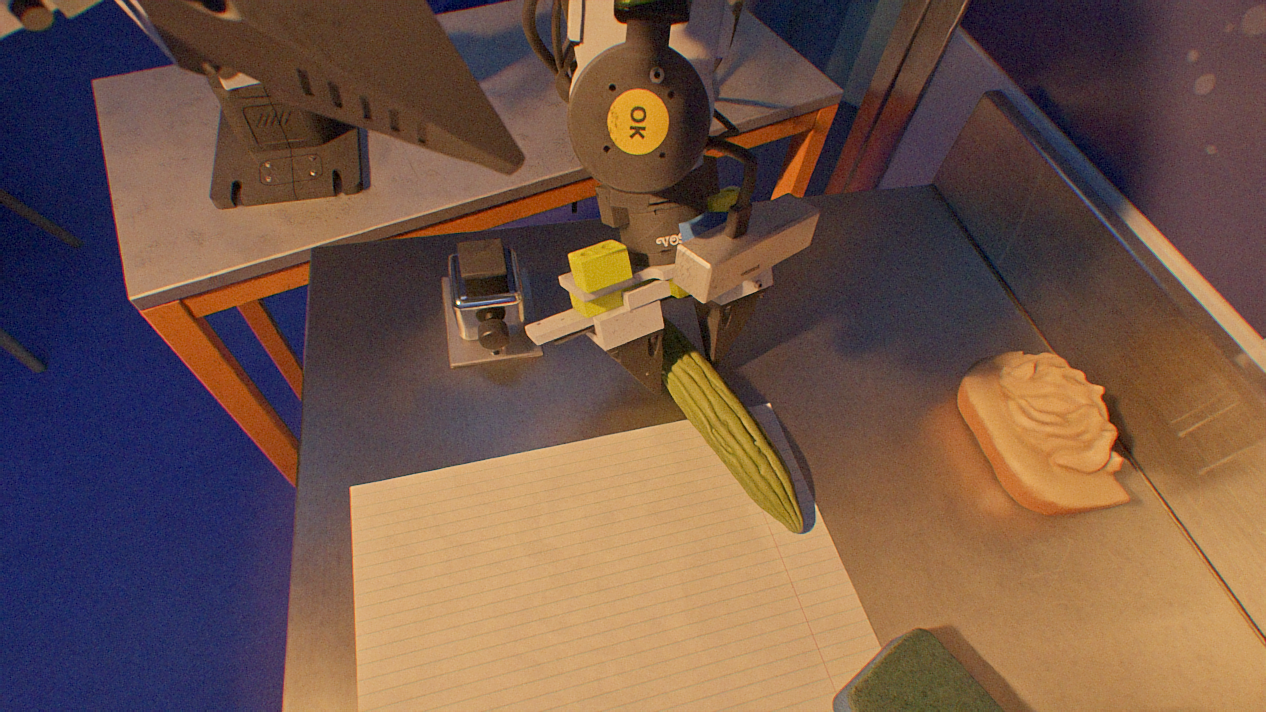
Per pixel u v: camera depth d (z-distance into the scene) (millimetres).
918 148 676
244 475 1352
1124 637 389
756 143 734
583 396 460
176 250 534
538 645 363
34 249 1661
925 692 333
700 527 409
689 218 370
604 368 475
